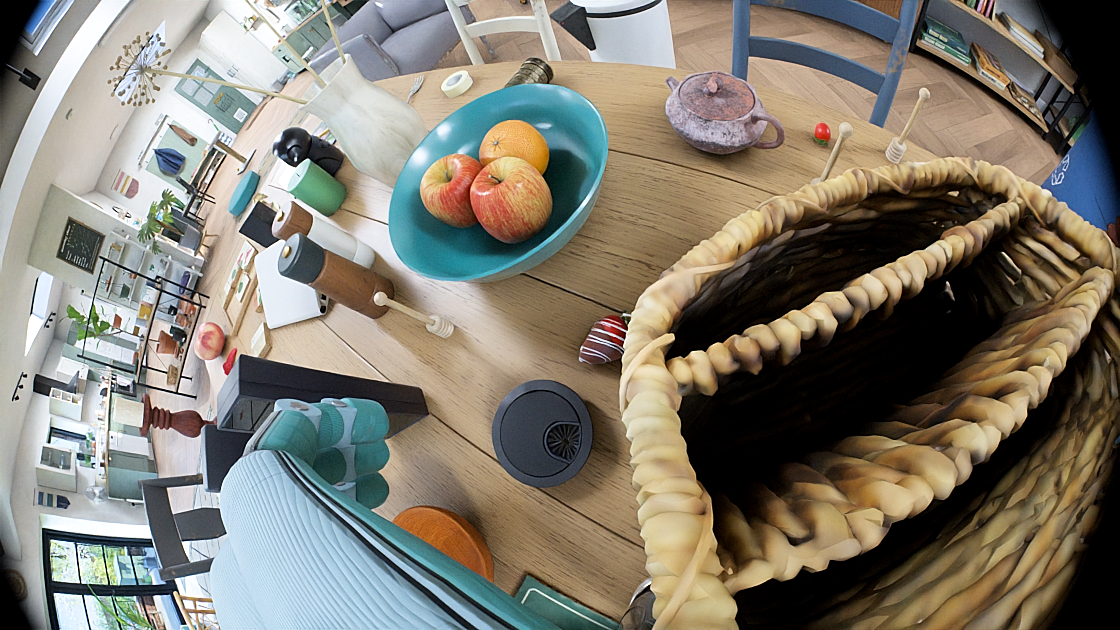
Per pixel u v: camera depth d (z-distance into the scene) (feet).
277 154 1.654
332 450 0.345
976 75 1.791
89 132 4.609
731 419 0.793
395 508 1.146
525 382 1.107
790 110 1.014
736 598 0.488
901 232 0.651
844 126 0.591
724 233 0.611
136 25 3.367
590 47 3.002
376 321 1.432
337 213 1.841
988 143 1.914
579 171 1.154
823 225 0.689
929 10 1.983
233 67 13.033
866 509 0.221
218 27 10.092
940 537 0.258
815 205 0.573
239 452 1.082
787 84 3.559
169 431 8.662
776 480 0.519
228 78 14.429
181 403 8.319
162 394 10.127
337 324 1.537
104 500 5.856
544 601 0.857
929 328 0.616
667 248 1.061
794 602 0.393
